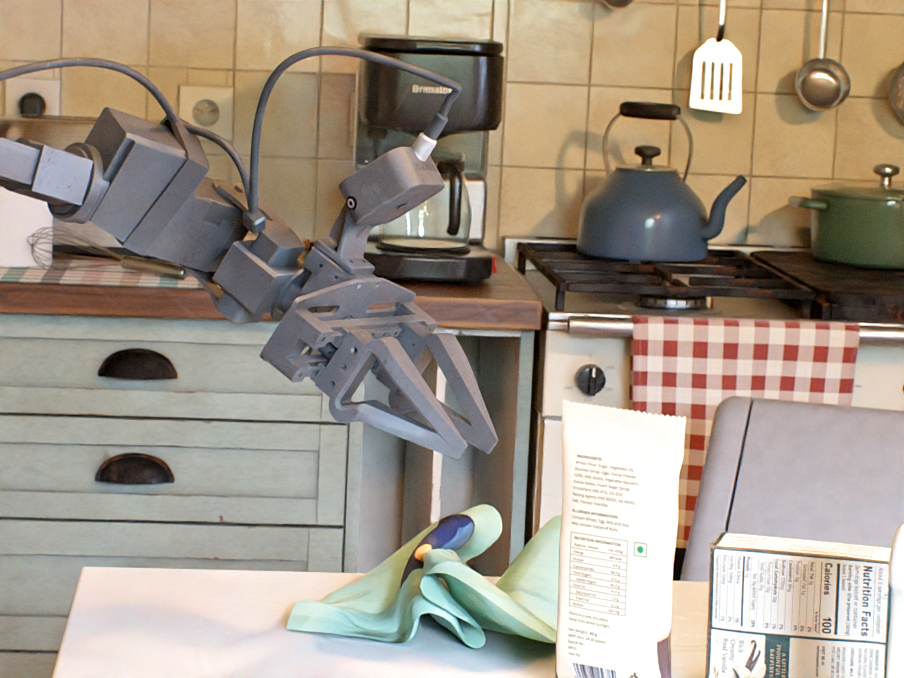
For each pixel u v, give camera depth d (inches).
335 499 133.22
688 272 142.95
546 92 153.70
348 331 56.16
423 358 58.98
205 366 131.92
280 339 55.58
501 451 141.06
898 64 155.40
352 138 152.63
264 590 66.43
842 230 146.16
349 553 134.50
